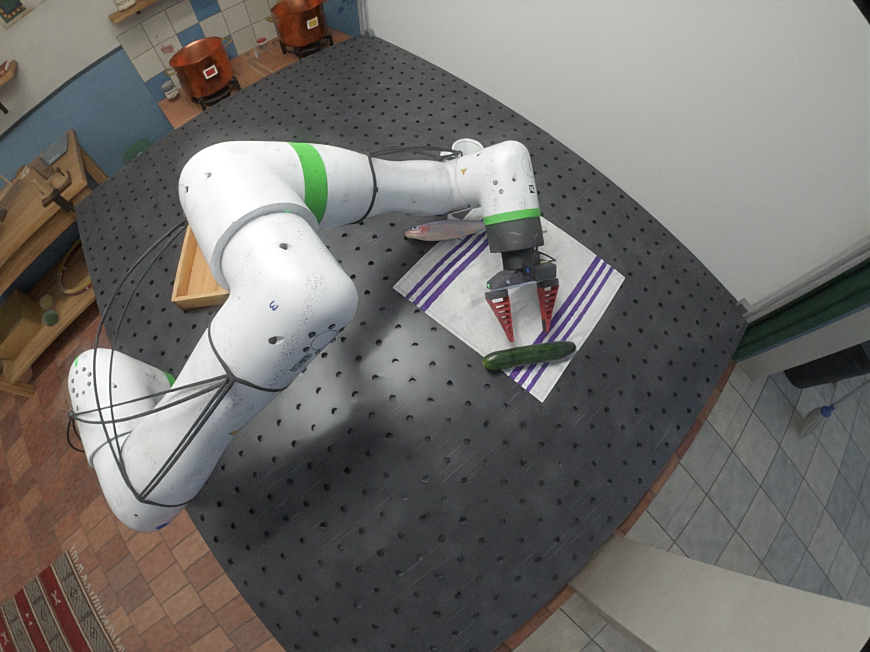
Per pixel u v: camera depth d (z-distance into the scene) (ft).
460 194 1.996
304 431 2.075
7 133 3.317
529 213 1.819
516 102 3.008
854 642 0.851
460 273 2.439
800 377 4.686
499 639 1.617
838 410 4.680
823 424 4.619
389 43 3.647
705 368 2.166
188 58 4.267
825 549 3.748
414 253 2.503
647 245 2.538
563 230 2.576
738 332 2.261
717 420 4.803
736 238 2.080
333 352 2.252
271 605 1.691
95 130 4.509
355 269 2.463
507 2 2.238
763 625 1.451
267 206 0.979
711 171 1.952
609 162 2.668
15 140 3.490
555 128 2.880
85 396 1.311
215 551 1.796
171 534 4.306
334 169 1.357
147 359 2.241
